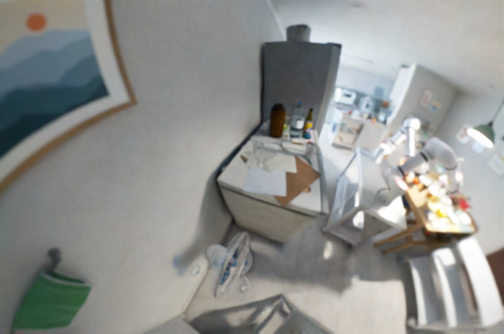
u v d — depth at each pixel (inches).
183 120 15.12
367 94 106.26
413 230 15.30
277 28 41.97
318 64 27.74
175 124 13.98
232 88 24.72
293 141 32.27
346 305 15.57
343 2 15.25
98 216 5.37
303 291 23.53
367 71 86.83
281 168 24.20
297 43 25.92
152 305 8.49
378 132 67.86
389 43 24.55
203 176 22.81
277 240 38.72
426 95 28.89
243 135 37.90
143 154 10.41
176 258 16.68
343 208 39.78
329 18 27.41
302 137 36.15
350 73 99.45
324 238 38.41
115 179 7.43
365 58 59.69
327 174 69.25
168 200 14.95
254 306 20.87
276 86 38.21
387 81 79.08
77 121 3.23
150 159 11.42
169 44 8.63
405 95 40.39
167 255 14.50
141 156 10.19
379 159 34.84
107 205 6.46
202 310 18.32
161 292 11.46
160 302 10.43
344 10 18.98
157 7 4.80
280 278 28.38
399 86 43.98
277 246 38.40
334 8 19.97
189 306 18.56
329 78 29.14
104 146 6.08
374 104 112.24
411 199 19.43
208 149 22.61
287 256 34.80
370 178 29.79
